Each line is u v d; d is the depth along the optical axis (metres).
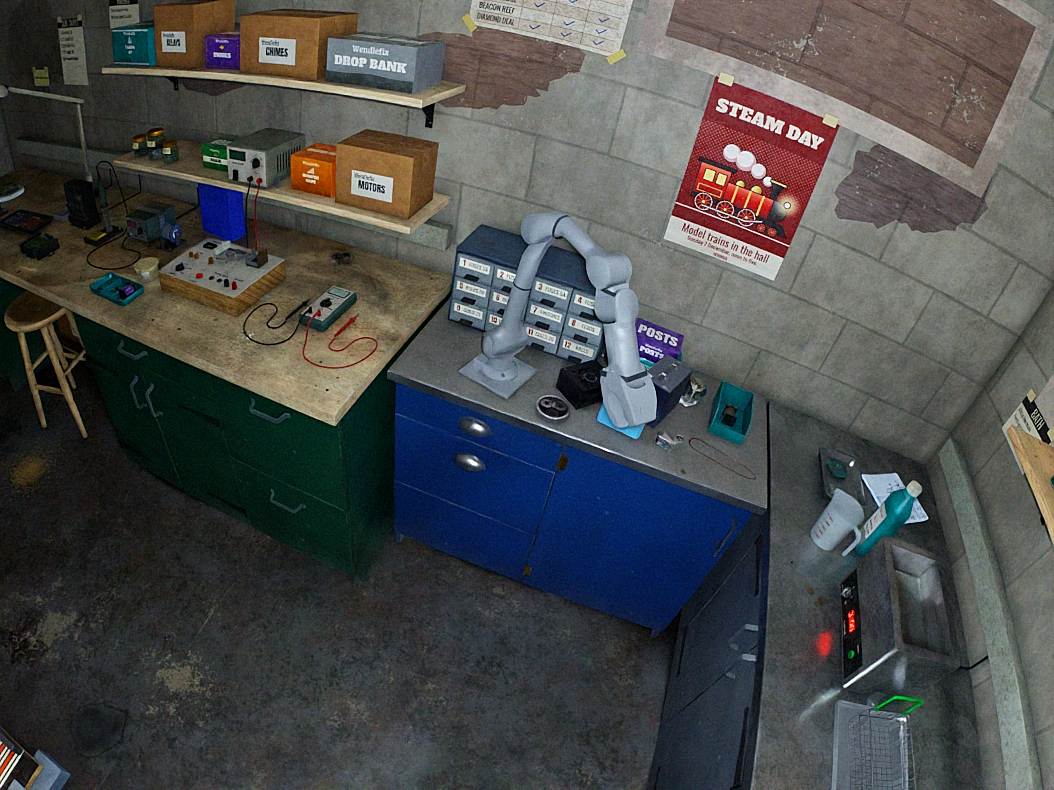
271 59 1.255
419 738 1.610
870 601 1.074
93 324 1.489
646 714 1.799
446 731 1.645
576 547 1.775
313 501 1.643
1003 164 1.065
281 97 1.573
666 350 1.595
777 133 1.258
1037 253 1.154
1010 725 0.863
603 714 1.778
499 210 1.643
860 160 1.222
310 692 1.635
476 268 1.571
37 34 1.570
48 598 1.563
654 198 1.481
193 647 1.629
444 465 1.719
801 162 1.282
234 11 1.341
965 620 1.214
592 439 1.464
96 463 2.026
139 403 1.671
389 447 1.811
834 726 0.980
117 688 1.442
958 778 0.899
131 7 1.436
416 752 1.575
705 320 1.664
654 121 1.345
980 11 0.867
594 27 1.228
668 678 1.911
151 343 1.377
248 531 2.003
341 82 1.263
